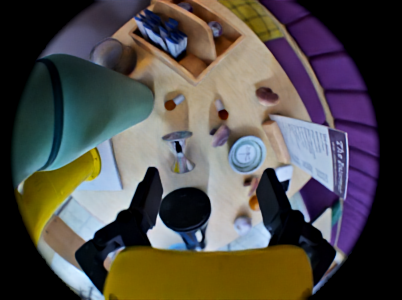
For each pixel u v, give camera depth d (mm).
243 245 1606
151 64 265
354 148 543
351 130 493
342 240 1169
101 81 85
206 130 324
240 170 343
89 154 284
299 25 344
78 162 240
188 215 289
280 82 296
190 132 301
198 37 175
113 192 359
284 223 72
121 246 76
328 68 402
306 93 577
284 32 462
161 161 340
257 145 333
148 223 91
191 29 162
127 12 387
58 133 55
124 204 375
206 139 331
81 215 1269
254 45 262
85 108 69
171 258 53
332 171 179
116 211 382
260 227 1508
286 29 441
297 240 58
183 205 314
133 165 338
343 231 1078
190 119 313
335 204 876
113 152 317
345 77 342
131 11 397
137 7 393
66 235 494
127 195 365
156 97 291
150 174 102
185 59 262
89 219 1292
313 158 226
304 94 579
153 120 307
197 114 311
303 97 585
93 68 78
